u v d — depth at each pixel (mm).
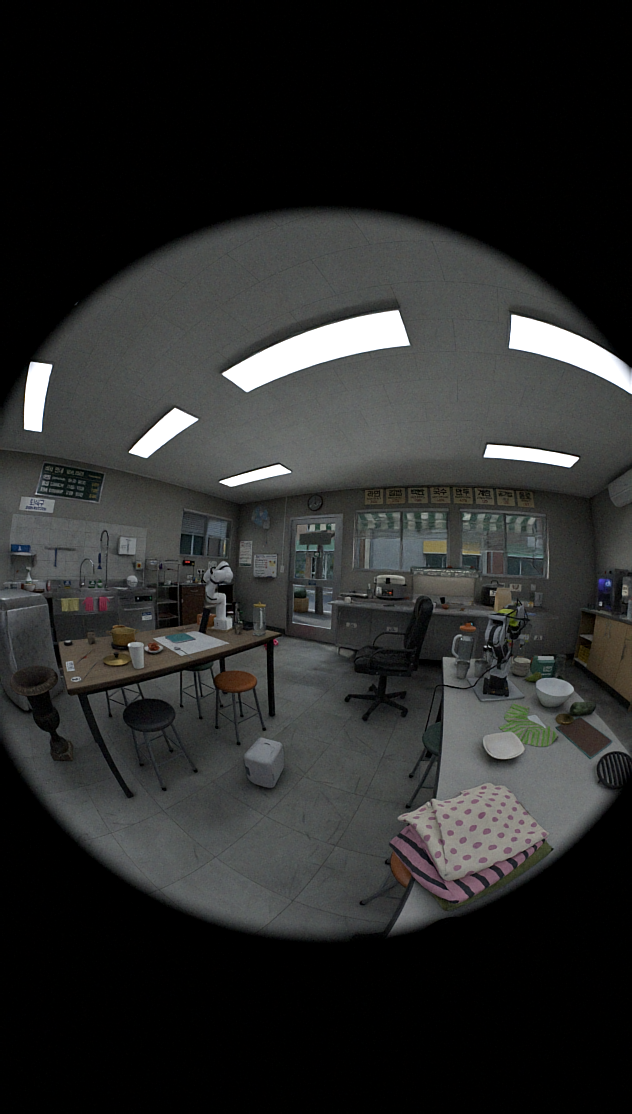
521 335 518
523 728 504
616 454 893
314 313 800
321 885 342
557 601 2528
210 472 3321
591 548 2176
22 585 1132
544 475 2196
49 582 1426
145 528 3176
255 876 353
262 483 3967
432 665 3068
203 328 782
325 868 450
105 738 899
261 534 4920
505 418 1461
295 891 295
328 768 1222
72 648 785
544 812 148
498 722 590
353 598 3479
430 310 650
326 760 1305
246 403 1737
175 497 3659
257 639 1652
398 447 2504
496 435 1779
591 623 1968
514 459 2077
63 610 1540
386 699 2016
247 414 1917
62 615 1548
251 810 792
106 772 617
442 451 2414
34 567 1392
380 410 1832
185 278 318
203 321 720
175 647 1239
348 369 1330
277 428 2222
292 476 3653
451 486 3329
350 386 1534
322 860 501
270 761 999
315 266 431
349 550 4082
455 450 2321
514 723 548
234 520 5094
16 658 540
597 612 1639
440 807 282
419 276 412
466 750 494
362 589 3979
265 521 4801
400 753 1346
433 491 3443
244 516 5155
